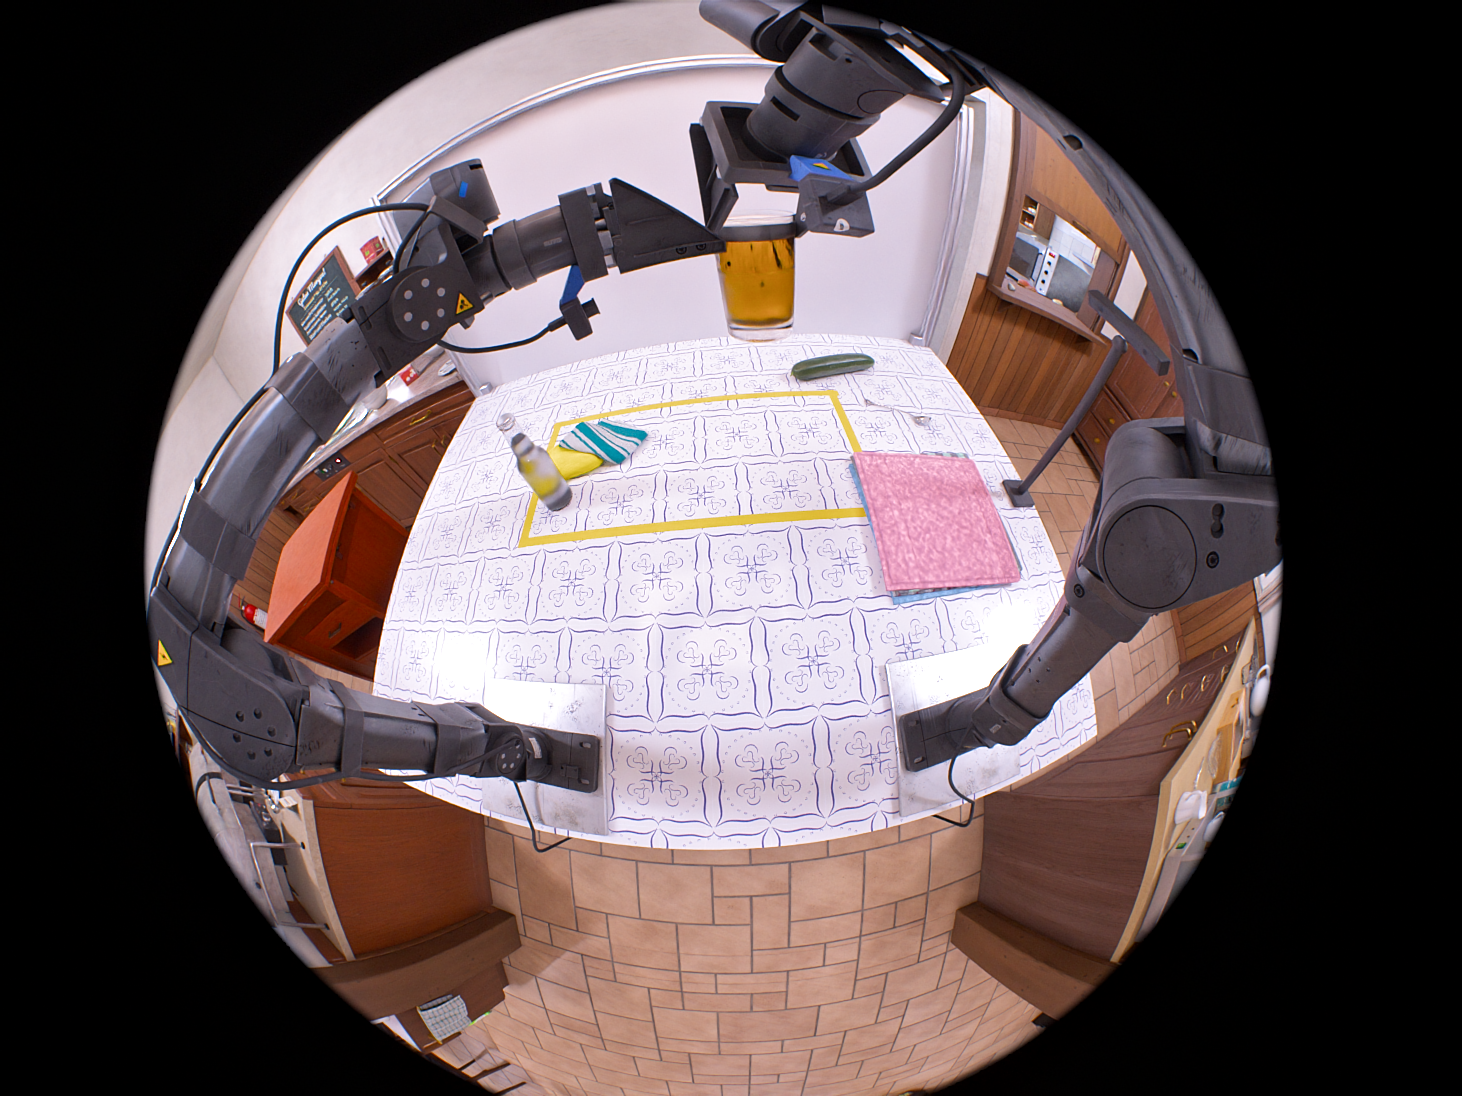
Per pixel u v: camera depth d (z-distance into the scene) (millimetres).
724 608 460
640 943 773
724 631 446
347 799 454
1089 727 291
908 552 451
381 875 405
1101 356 994
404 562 565
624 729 400
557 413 698
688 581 482
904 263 539
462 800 354
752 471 559
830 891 837
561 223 143
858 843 915
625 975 680
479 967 435
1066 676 144
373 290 79
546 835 1003
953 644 401
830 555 479
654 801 356
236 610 793
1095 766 537
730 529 513
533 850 968
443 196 77
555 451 594
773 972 672
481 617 488
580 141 274
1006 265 808
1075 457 1577
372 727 139
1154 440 57
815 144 83
